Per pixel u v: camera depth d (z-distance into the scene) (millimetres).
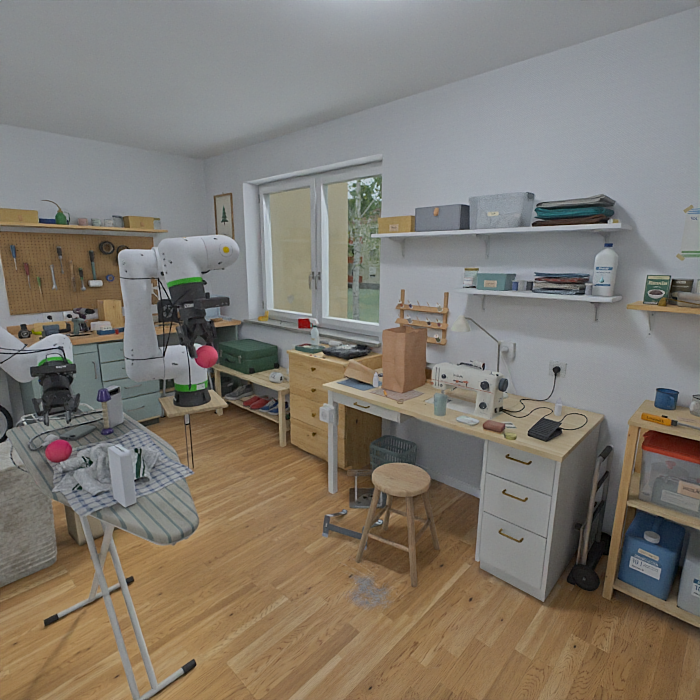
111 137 3590
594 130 1993
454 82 2426
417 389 2529
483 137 2359
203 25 1847
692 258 1818
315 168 3343
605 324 2084
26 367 1493
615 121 1932
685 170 1790
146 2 1682
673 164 1815
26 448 1420
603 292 1954
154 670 1575
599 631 1749
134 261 1540
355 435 2995
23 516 1975
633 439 1747
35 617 1803
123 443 1458
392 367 2475
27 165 3385
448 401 2319
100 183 3770
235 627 1759
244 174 3950
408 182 2738
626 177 1936
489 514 1976
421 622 1788
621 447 2118
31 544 2021
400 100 2687
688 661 1621
